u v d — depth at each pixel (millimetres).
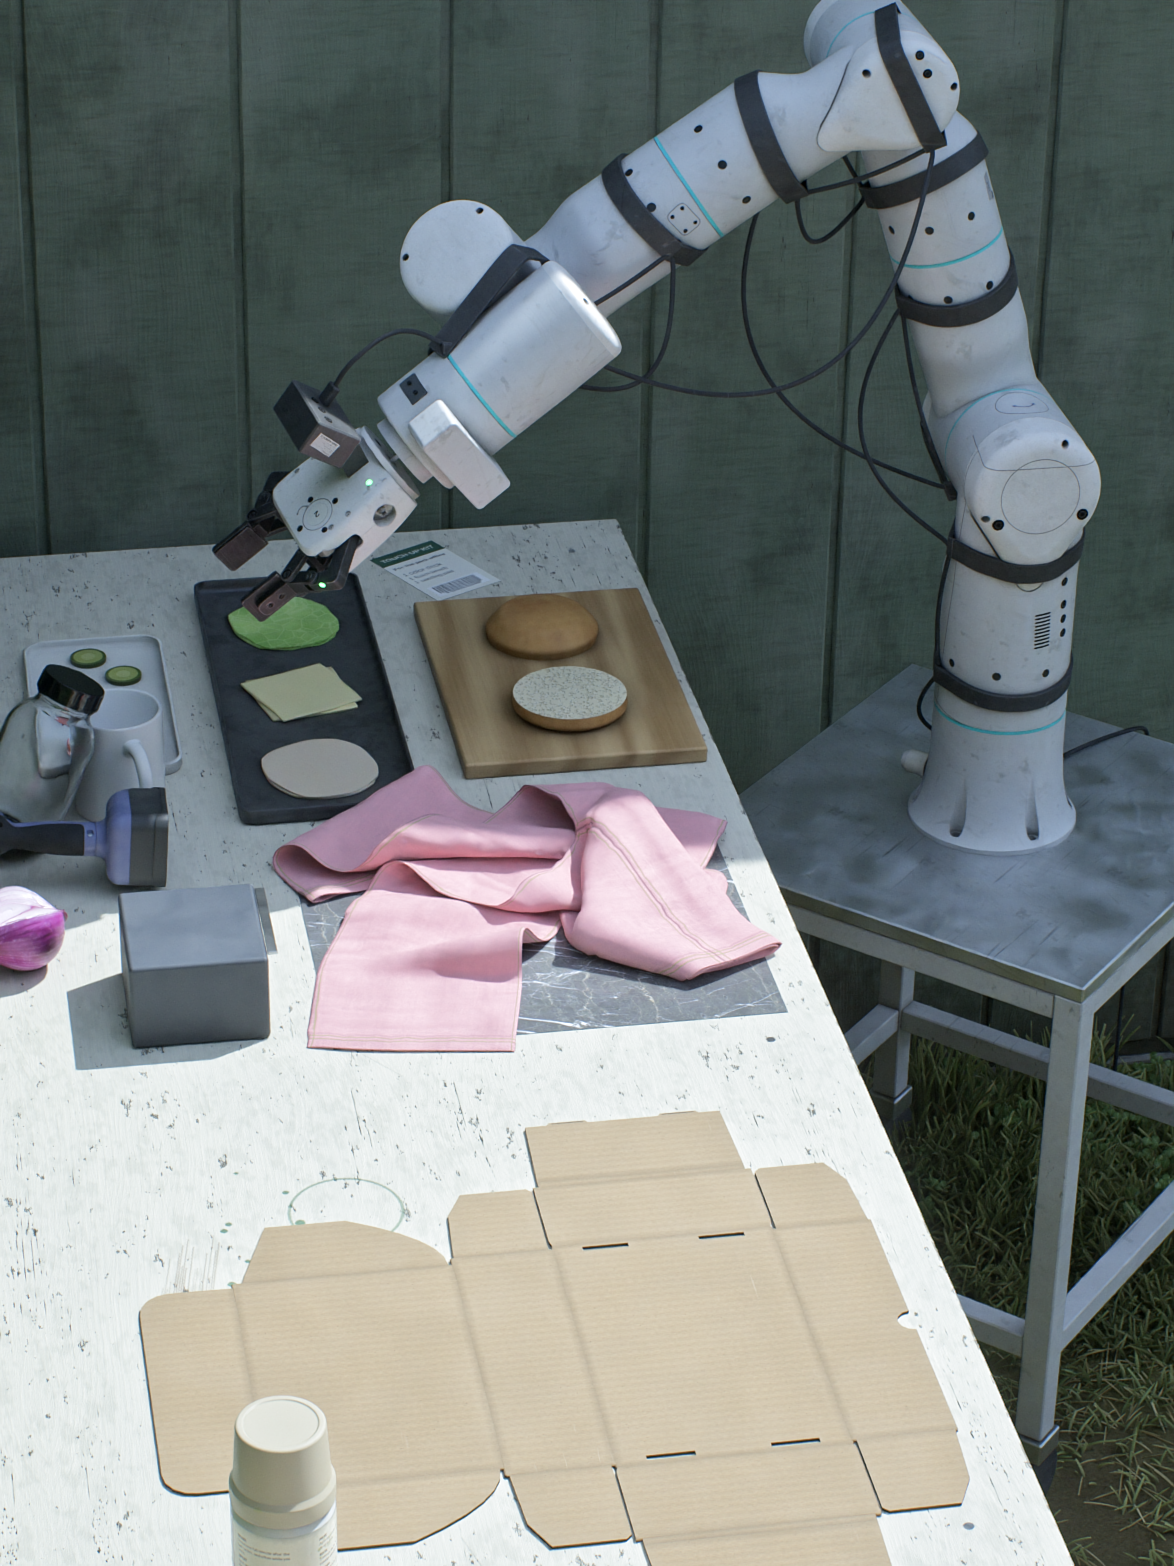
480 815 3375
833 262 3860
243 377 3815
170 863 3301
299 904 3244
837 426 3955
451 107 3714
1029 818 3624
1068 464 3437
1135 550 4079
